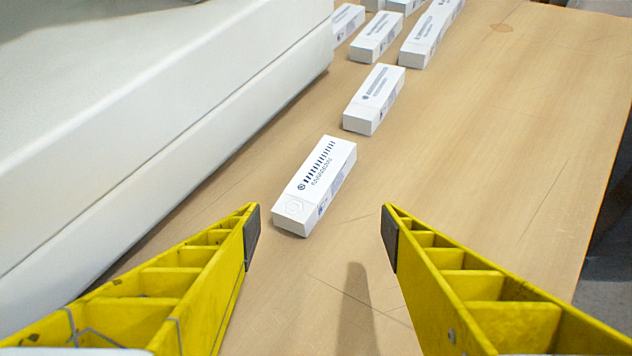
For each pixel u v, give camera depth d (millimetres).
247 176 235
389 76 268
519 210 200
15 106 154
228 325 173
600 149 224
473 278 91
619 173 906
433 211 205
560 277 174
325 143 228
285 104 262
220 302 101
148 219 196
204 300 87
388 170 227
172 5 208
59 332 72
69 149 147
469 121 250
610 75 269
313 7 245
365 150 241
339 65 310
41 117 147
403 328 165
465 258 106
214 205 221
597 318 876
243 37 203
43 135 140
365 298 175
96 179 162
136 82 161
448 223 199
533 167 219
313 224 202
